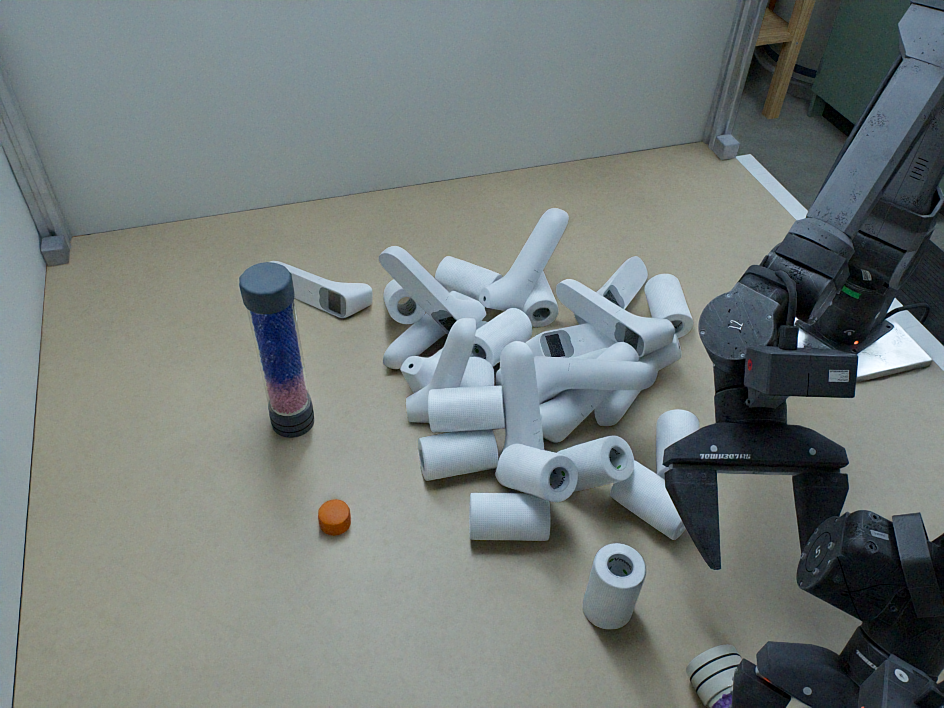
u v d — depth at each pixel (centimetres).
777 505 83.9
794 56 292.3
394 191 121.7
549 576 77.7
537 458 76.4
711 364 97.9
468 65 112.3
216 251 110.9
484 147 122.2
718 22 119.2
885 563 54.5
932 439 90.5
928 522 82.9
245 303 76.0
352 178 119.2
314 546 79.4
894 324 102.0
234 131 108.9
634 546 80.2
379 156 118.0
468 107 116.7
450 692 69.8
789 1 311.7
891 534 55.8
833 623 75.0
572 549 79.8
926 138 80.9
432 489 84.4
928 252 252.7
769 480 86.1
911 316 105.2
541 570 78.1
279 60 104.2
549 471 75.2
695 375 96.6
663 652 72.7
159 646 72.1
